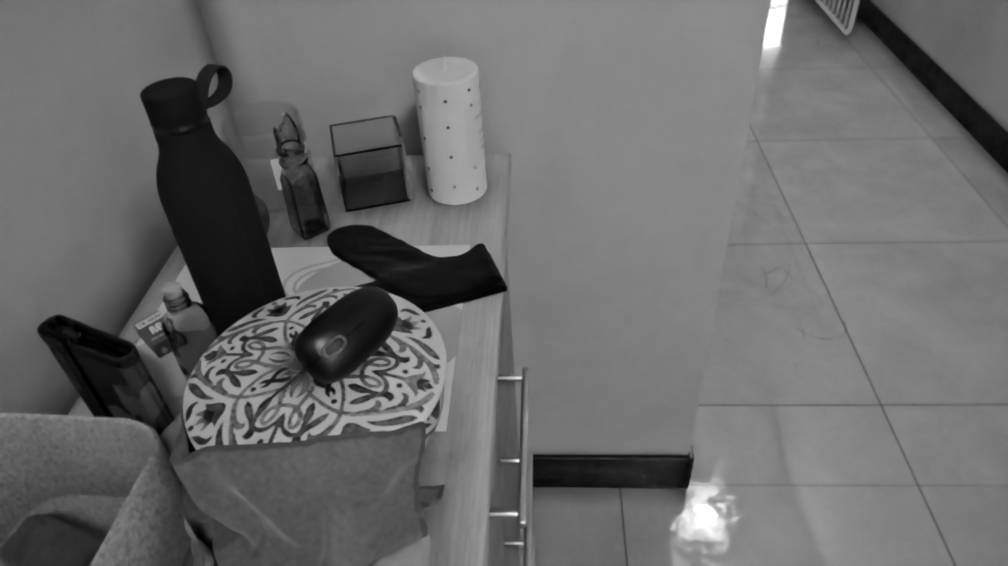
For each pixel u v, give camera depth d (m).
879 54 3.055
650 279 1.134
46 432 0.497
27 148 0.592
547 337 1.224
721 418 1.598
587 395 1.312
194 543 0.501
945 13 2.660
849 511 1.404
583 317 1.191
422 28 0.896
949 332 1.765
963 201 2.191
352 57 0.924
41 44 0.609
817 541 1.359
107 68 0.702
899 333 1.772
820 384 1.659
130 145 0.740
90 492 0.537
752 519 1.402
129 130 0.739
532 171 1.020
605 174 1.017
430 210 0.837
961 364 1.683
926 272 1.944
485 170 0.850
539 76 0.929
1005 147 2.304
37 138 0.604
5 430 0.493
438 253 0.771
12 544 0.470
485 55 0.915
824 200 2.233
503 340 0.923
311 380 0.501
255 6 0.888
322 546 0.459
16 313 0.577
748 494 1.446
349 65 0.931
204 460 0.463
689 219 1.059
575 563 1.351
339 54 0.923
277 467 0.453
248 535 0.478
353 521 0.467
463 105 0.769
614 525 1.408
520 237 1.094
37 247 0.603
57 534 0.474
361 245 0.782
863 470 1.474
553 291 1.159
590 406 1.331
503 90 0.944
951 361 1.692
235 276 0.624
